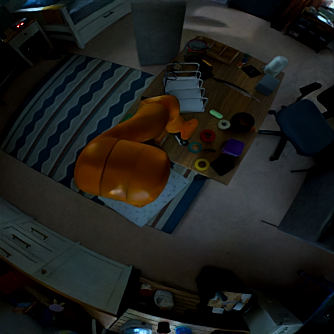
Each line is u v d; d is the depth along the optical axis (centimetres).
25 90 158.8
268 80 84.6
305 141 120.6
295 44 183.3
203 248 156.6
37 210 151.1
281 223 129.1
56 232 150.6
